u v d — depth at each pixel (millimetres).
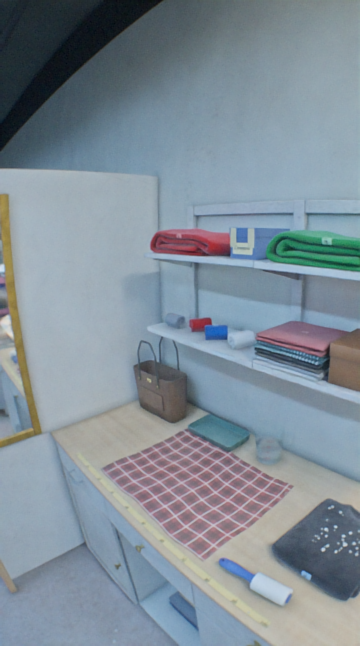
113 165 1949
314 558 814
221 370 1609
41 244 1298
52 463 1469
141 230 1661
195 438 1482
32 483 1393
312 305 1222
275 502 1104
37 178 1224
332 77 986
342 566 777
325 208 1094
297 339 1011
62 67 2330
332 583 738
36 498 1413
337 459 1262
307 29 992
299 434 1367
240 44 1185
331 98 1008
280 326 1145
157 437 1479
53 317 1395
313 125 1074
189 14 1325
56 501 1499
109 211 1509
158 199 1699
